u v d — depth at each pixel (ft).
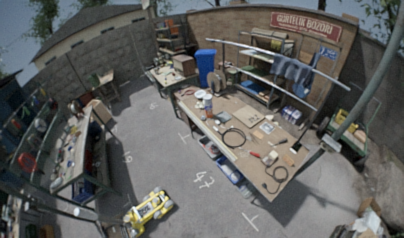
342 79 6.219
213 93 5.194
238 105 4.672
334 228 3.022
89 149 5.072
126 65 11.797
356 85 5.117
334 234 2.728
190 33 13.248
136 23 9.554
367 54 3.807
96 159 4.938
